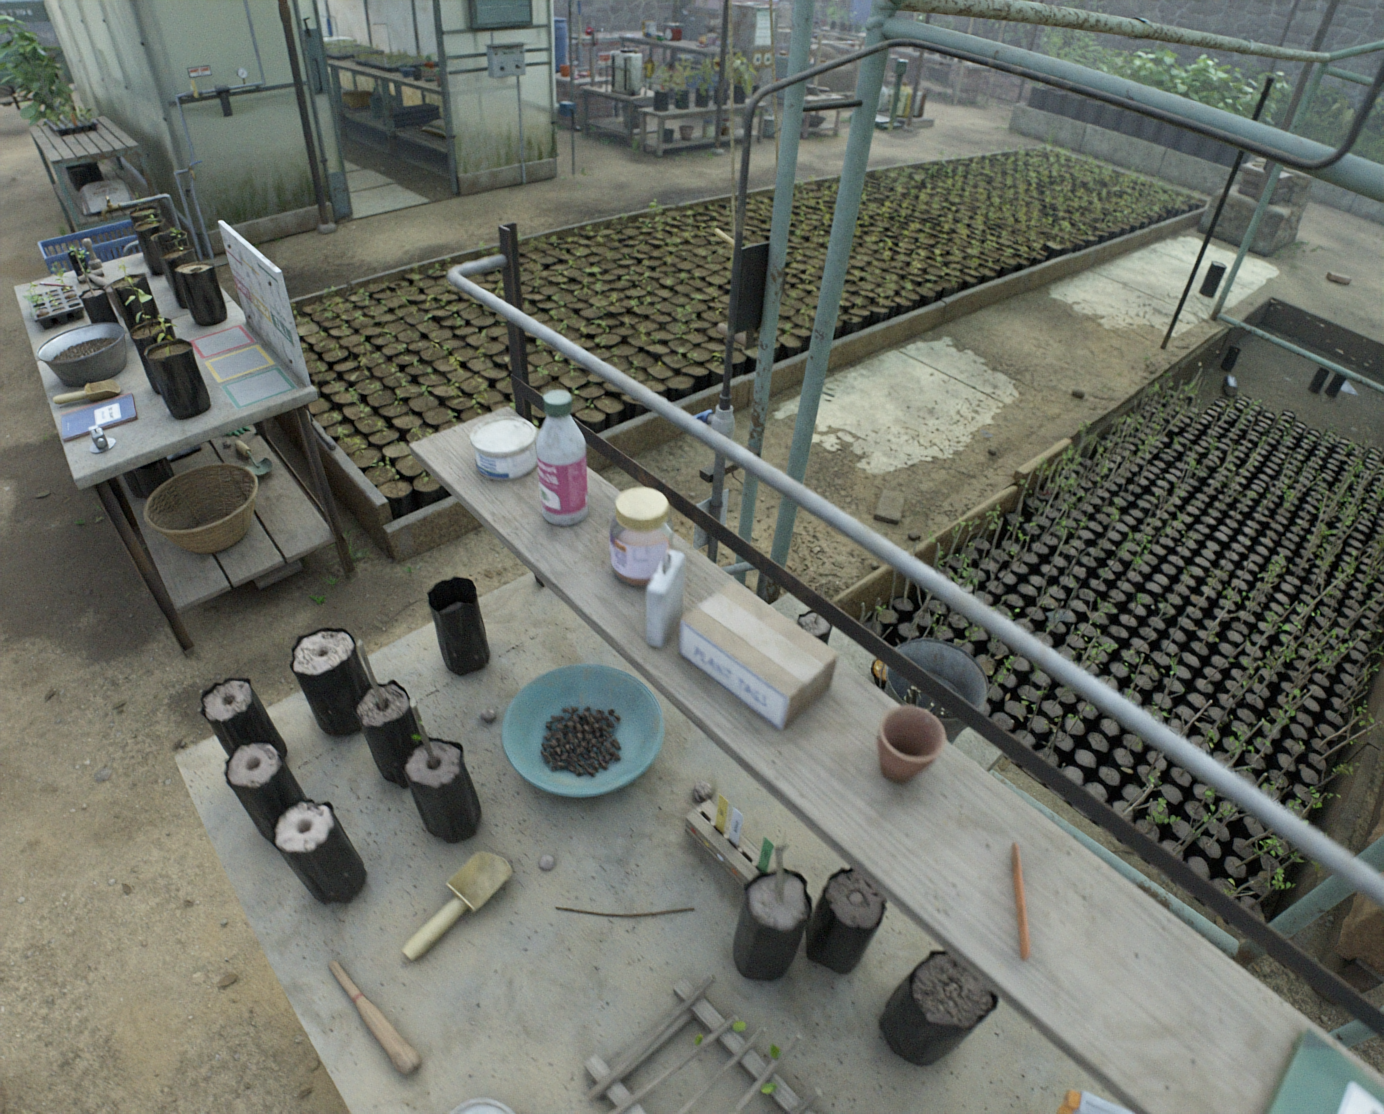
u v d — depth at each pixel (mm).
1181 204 7222
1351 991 576
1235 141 1065
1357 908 1691
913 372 4089
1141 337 4791
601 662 1423
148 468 2430
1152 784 2097
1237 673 2674
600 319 3904
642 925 1064
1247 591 3321
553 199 6031
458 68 5409
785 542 2331
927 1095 907
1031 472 3136
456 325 3697
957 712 819
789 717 839
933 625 2650
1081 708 2508
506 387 3335
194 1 4040
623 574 987
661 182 6554
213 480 2716
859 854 740
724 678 876
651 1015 970
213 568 2370
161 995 1590
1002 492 3233
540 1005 969
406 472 2829
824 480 3272
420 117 7036
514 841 1146
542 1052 924
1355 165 985
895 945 1060
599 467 3212
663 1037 939
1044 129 9812
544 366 3479
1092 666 2646
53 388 2125
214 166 4646
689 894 1103
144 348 2005
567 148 7379
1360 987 1635
